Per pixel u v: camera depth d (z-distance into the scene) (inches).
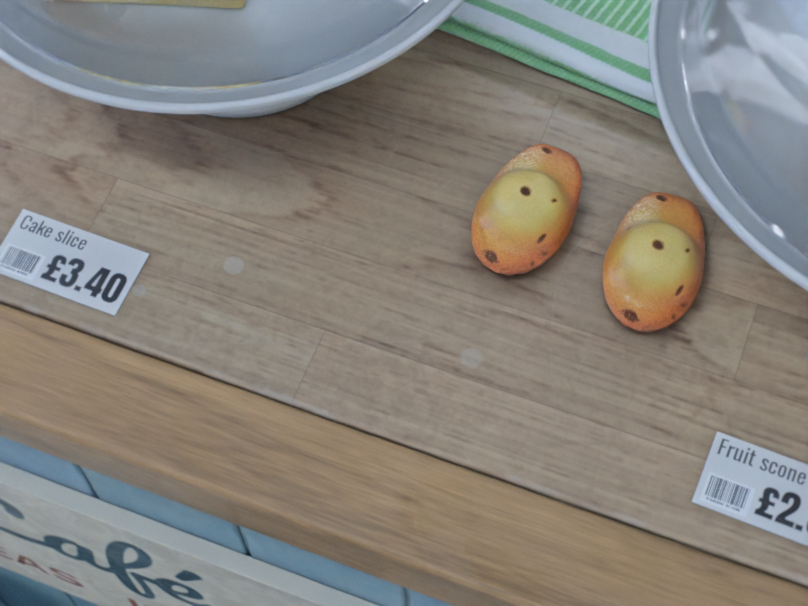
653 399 26.69
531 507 25.81
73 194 29.15
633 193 28.75
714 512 25.66
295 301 27.87
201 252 28.43
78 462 27.86
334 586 33.68
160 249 28.49
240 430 26.67
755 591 24.98
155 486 27.25
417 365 27.16
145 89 25.02
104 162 29.48
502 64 30.29
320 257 28.30
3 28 25.74
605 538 25.50
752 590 24.99
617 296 26.96
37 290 28.15
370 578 32.02
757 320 27.37
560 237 27.56
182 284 28.11
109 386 27.16
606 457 26.20
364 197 28.90
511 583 25.18
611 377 26.92
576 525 25.63
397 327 27.54
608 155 29.17
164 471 26.40
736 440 26.22
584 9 30.08
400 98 29.97
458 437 26.47
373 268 28.15
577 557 25.36
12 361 27.46
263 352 27.39
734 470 25.96
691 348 27.15
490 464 26.21
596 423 26.51
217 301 27.92
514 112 29.72
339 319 27.66
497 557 25.41
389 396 26.89
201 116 29.92
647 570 25.21
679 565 25.23
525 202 27.17
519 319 27.54
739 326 27.33
